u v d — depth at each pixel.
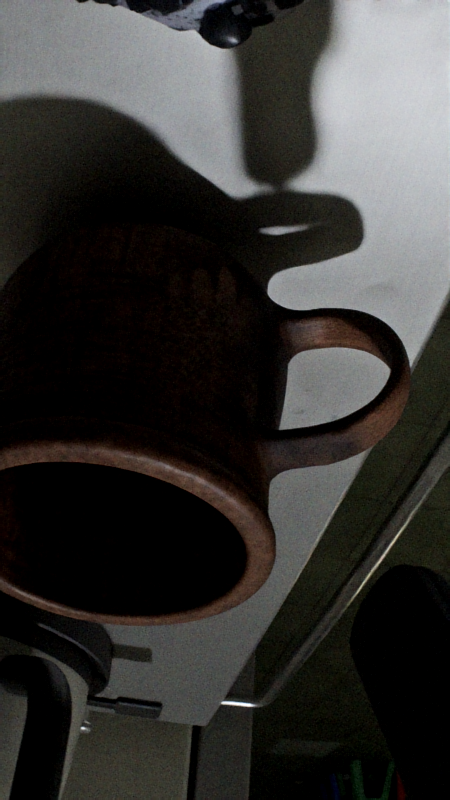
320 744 3.397
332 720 3.090
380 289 0.233
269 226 0.218
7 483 0.206
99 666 0.433
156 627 0.430
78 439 0.144
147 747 0.607
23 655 0.370
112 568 0.212
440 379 1.464
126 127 0.196
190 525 0.217
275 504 0.325
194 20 0.148
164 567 0.210
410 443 1.618
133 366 0.162
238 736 0.630
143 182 0.209
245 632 0.427
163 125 0.195
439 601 0.129
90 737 0.603
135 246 0.185
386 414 0.179
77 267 0.181
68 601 0.201
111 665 0.456
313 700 2.887
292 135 0.195
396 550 1.955
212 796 0.586
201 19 0.147
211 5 0.141
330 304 0.239
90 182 0.210
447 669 0.115
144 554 0.215
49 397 0.156
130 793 0.574
